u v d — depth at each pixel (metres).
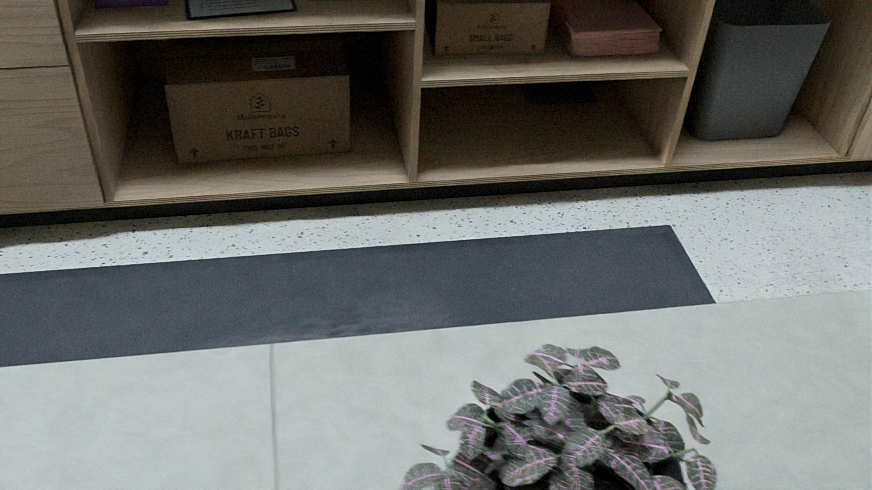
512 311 1.871
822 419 0.537
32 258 1.928
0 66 1.662
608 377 0.555
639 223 2.139
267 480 0.484
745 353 0.578
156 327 1.781
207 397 0.526
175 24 1.718
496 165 2.119
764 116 2.229
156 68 2.344
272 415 0.519
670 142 2.105
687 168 2.169
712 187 2.274
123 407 0.517
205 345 1.750
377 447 0.505
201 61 2.002
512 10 1.912
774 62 2.110
